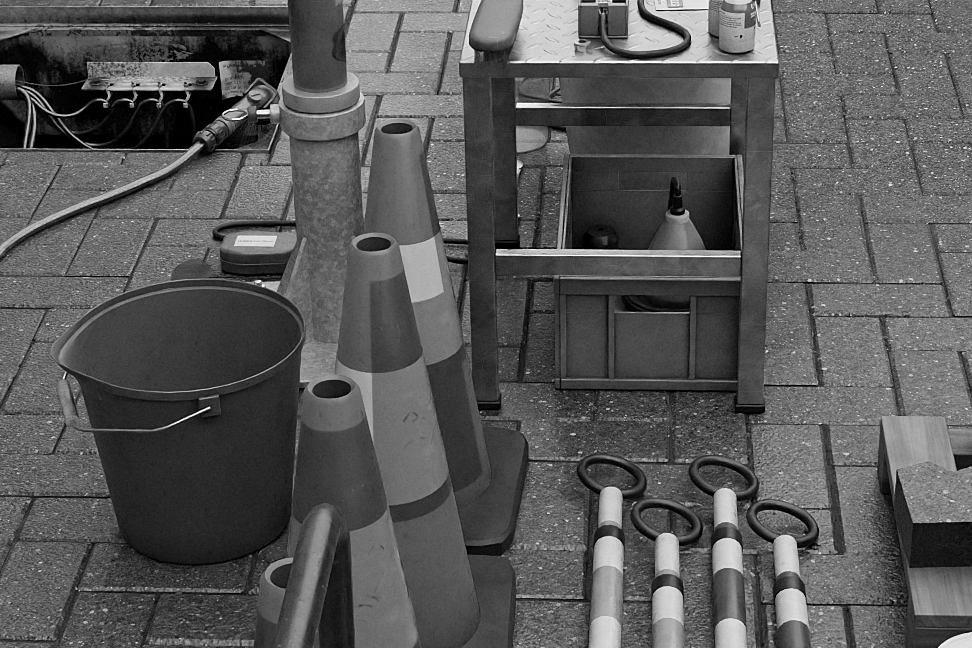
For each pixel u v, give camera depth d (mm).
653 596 2573
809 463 2861
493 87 3296
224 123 3782
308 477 2077
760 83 2751
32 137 4284
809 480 2826
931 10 4270
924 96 3891
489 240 2879
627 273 2890
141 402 2558
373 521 2098
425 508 2415
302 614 1193
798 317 3203
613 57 2753
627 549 2702
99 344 2734
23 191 3644
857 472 2841
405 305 2339
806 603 2602
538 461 2888
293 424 2692
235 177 3680
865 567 2657
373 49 4154
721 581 2581
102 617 2610
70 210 3544
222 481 2629
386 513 2117
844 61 4045
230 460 2616
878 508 2767
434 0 4372
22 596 2648
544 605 2608
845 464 2863
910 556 2510
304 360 3104
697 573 2656
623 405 2999
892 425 2786
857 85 3946
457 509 2739
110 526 2776
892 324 3181
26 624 2599
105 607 2627
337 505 2077
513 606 2574
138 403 2561
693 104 3303
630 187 3467
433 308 2645
